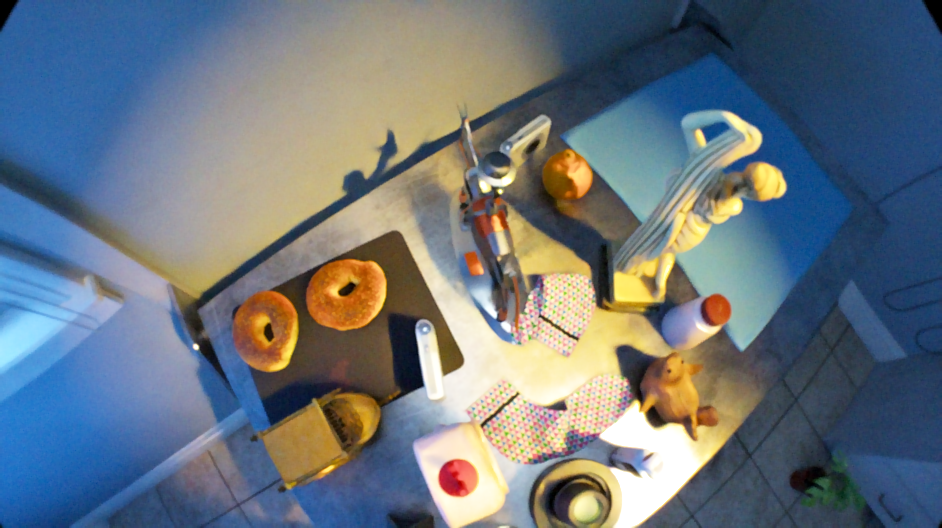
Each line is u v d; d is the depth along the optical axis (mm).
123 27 271
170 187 454
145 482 1167
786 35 1107
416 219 620
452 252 604
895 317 1258
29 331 418
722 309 467
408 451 521
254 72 412
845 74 1013
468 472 386
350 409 465
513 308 578
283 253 603
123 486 1095
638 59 732
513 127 672
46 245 349
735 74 731
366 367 550
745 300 581
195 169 463
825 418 1342
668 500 1276
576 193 589
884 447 1021
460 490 362
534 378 551
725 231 616
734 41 1220
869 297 1331
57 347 474
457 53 594
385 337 563
